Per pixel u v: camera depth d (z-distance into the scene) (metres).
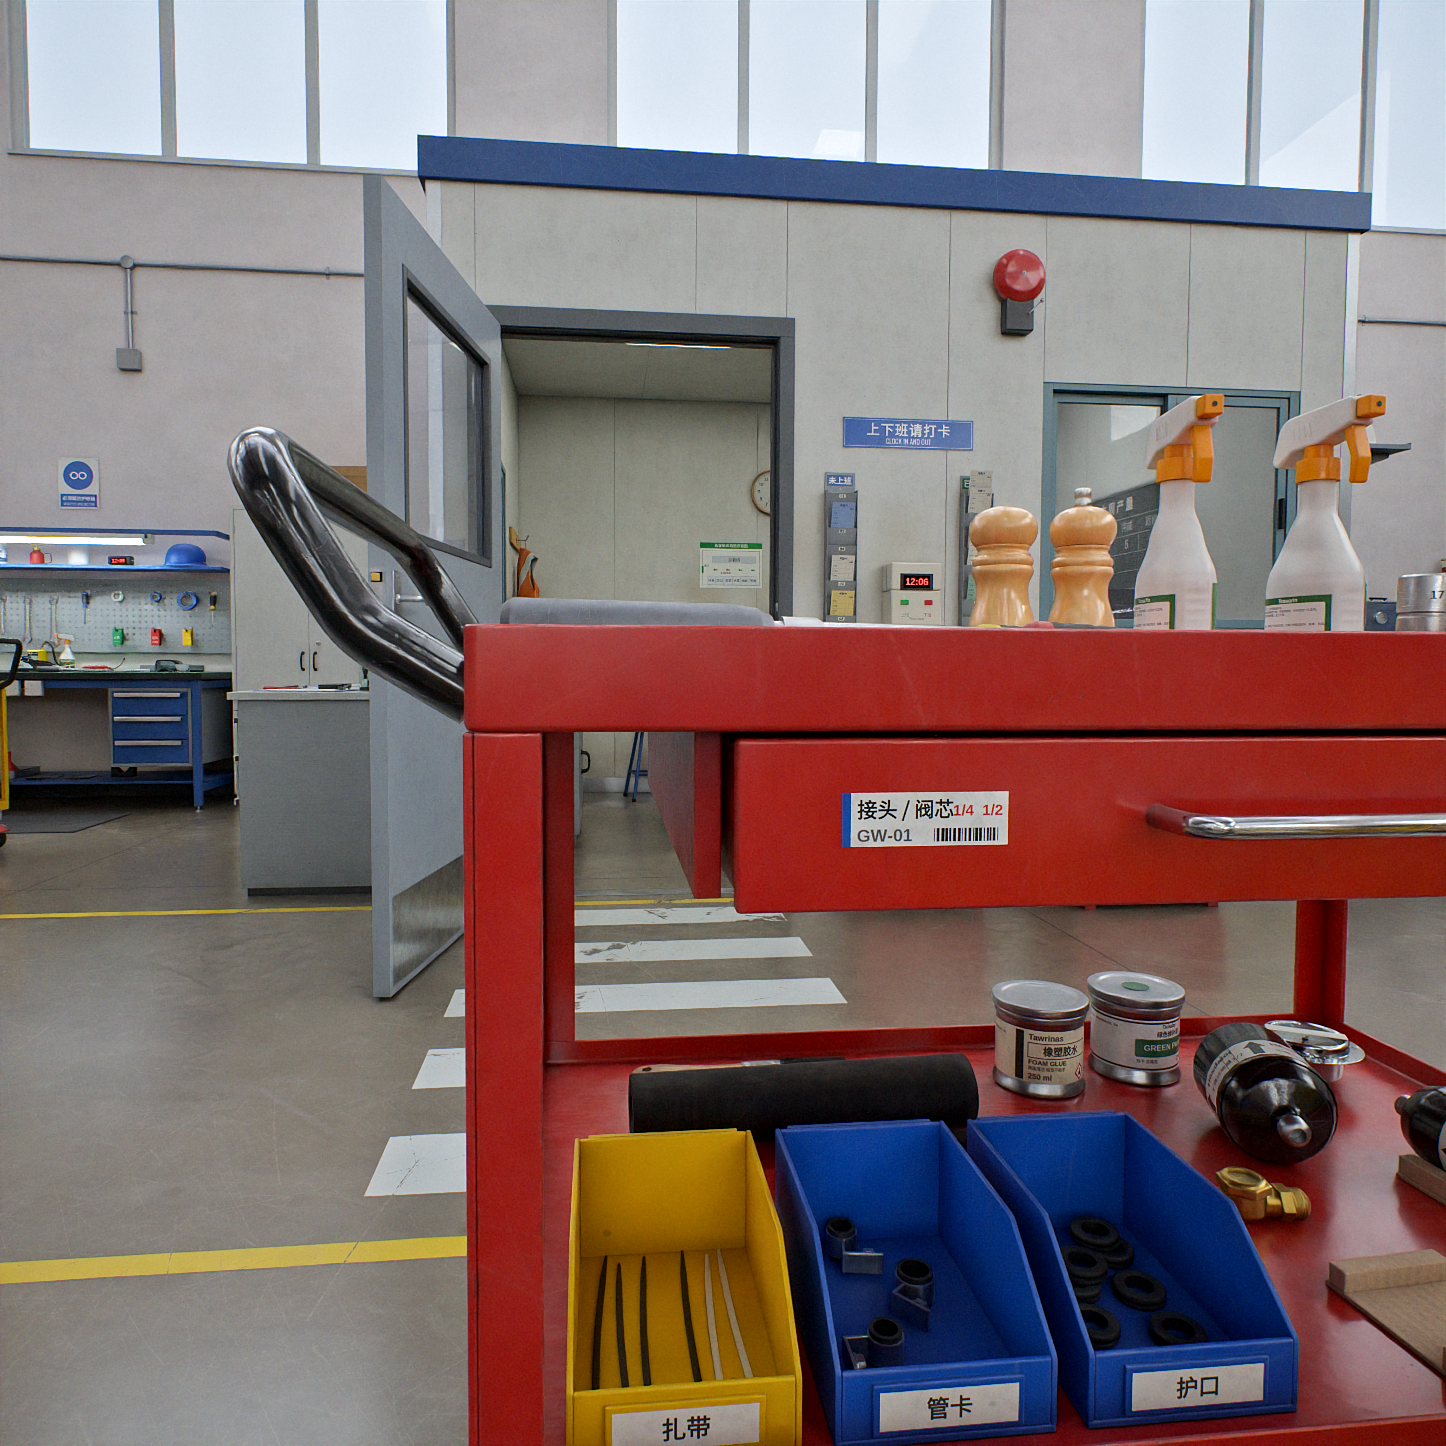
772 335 3.551
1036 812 0.403
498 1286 0.386
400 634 0.408
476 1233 0.384
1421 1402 0.470
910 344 3.620
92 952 2.869
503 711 0.375
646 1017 2.357
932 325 3.626
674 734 0.530
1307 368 3.795
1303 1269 0.573
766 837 0.391
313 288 6.217
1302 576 0.819
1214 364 3.753
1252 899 0.415
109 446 6.129
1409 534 7.119
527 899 0.380
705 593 6.500
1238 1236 0.501
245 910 3.360
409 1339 1.231
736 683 0.385
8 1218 1.495
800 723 0.388
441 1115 1.842
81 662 6.170
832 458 3.609
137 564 6.179
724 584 6.507
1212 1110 0.727
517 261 3.453
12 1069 2.042
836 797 0.393
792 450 3.579
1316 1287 0.556
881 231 3.589
